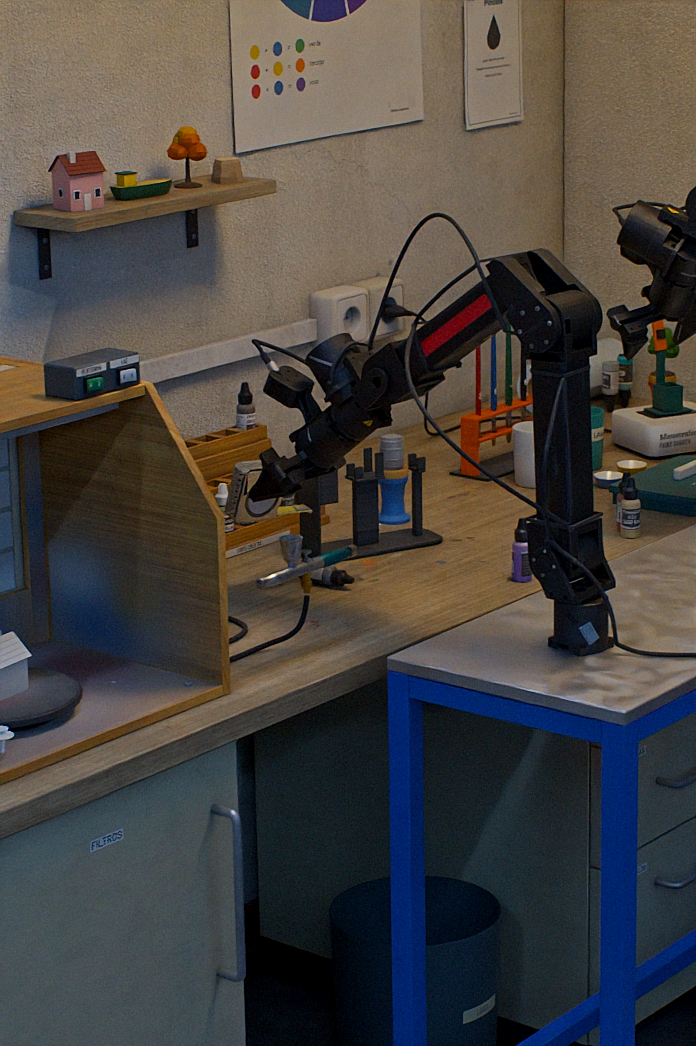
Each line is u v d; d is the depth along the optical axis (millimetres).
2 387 2896
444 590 3287
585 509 2964
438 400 4161
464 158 4112
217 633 2913
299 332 3849
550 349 2898
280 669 3011
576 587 2994
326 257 3894
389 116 3945
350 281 3946
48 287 3469
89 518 3002
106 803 2757
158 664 2984
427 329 3021
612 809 2836
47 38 3396
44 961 2723
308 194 3840
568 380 2911
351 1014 3535
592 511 2974
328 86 3830
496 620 3102
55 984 2741
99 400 2848
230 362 3744
